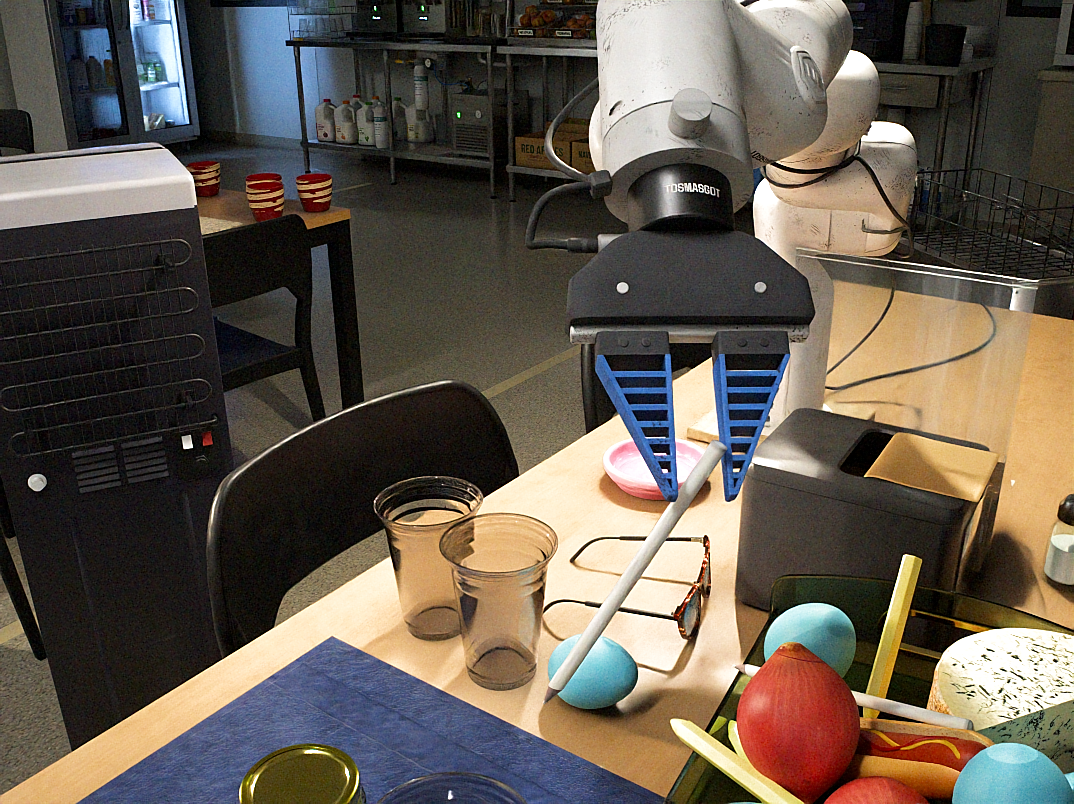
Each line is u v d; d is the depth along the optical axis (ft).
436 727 2.624
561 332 12.938
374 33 21.428
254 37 26.233
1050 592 3.162
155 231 4.418
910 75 14.875
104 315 4.367
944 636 2.878
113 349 4.516
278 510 3.796
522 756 2.522
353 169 23.985
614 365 1.588
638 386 1.575
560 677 1.694
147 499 4.826
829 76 2.338
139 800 2.389
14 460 4.493
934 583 2.758
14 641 7.026
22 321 4.307
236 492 3.583
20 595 6.651
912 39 15.563
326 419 3.995
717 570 3.321
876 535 2.801
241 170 24.181
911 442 3.028
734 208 1.741
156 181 4.357
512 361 12.004
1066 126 14.171
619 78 1.683
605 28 1.754
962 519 2.691
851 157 3.373
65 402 4.427
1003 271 6.814
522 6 21.108
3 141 14.597
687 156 1.600
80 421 4.493
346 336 8.831
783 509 2.931
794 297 1.574
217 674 2.853
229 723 2.643
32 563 4.689
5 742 6.075
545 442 9.939
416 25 21.269
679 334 1.582
